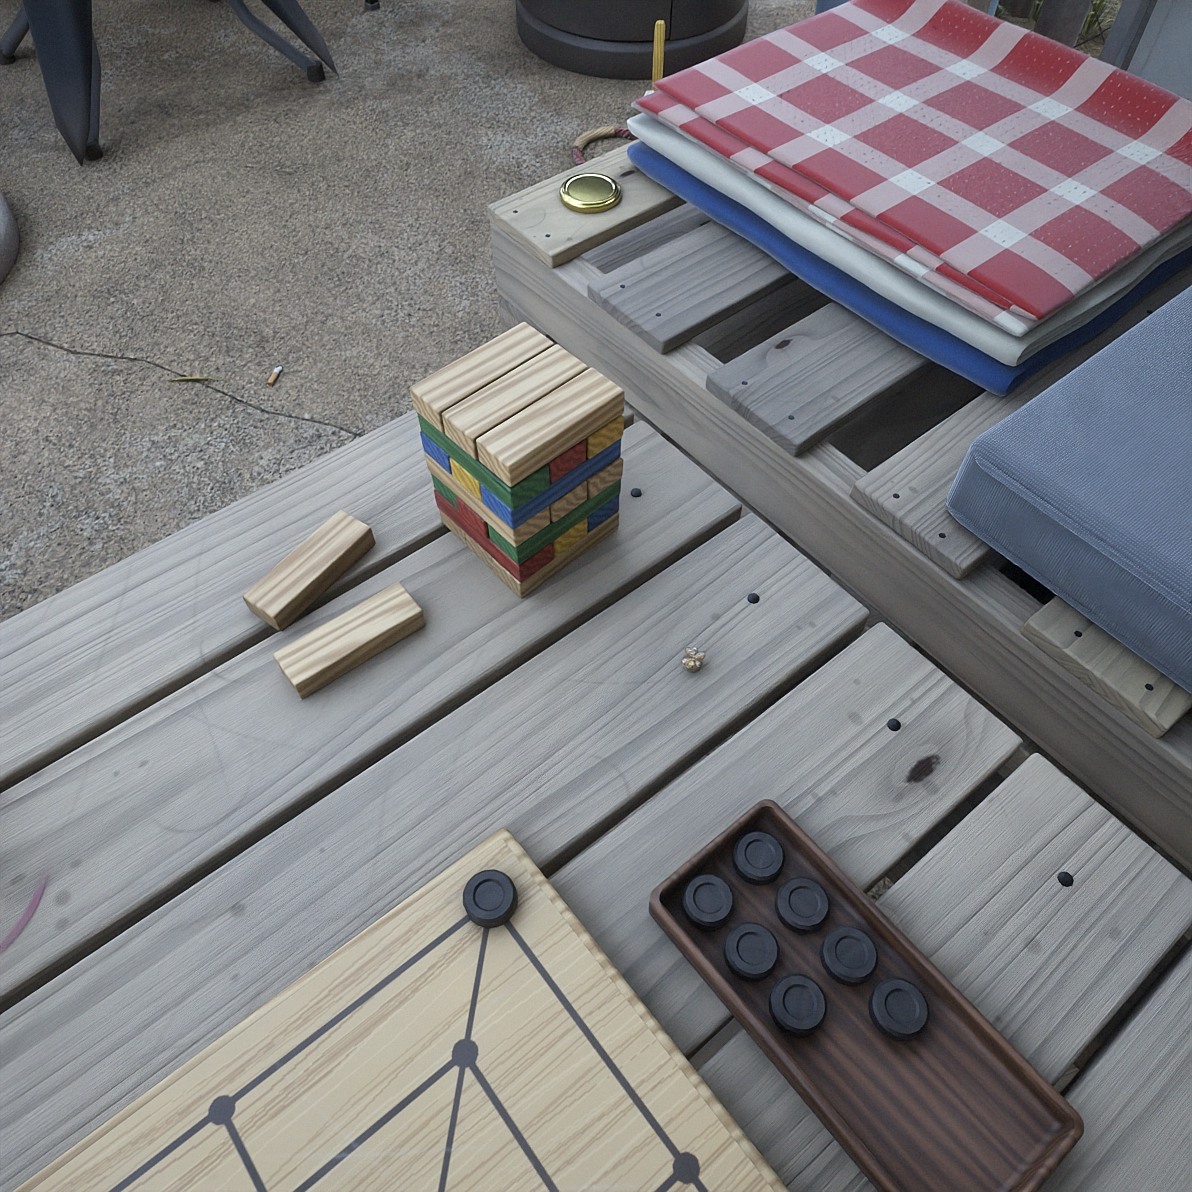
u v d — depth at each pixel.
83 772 0.448
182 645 0.489
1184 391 0.725
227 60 1.777
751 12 1.888
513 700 0.470
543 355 0.465
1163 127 0.939
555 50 1.735
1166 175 0.902
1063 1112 0.349
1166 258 0.899
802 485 0.838
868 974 0.379
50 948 0.400
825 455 0.828
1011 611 0.730
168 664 0.483
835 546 0.846
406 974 0.378
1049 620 0.703
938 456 0.802
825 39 1.067
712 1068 0.372
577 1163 0.340
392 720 0.463
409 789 0.442
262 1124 0.347
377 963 0.380
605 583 0.512
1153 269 0.891
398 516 0.541
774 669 0.480
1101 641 0.692
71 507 1.125
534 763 0.449
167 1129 0.346
